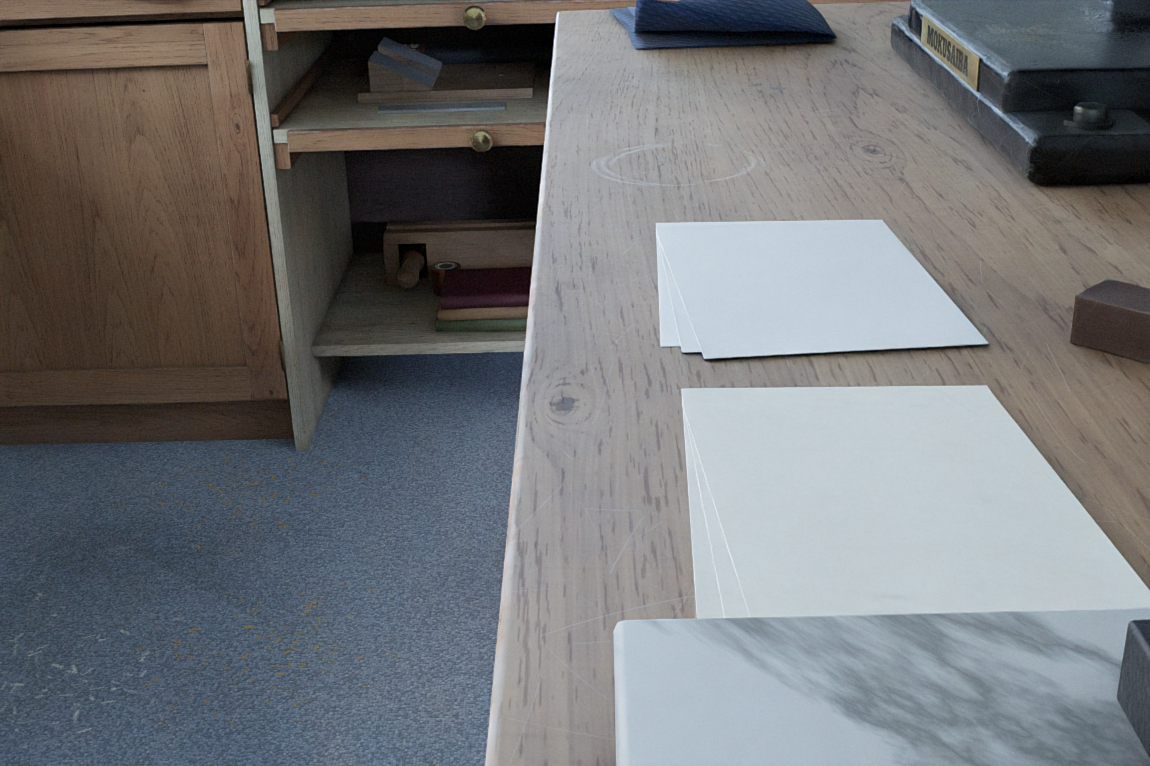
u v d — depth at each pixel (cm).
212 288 226.8
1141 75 62.2
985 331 45.5
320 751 165.8
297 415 234.8
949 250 52.8
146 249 224.2
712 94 77.3
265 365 231.2
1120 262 51.0
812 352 44.1
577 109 75.1
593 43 91.7
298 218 234.4
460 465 231.3
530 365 44.2
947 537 33.7
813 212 57.5
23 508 222.3
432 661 181.6
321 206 254.5
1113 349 43.4
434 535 210.9
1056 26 71.4
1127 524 34.1
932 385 41.8
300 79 237.6
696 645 25.0
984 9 76.4
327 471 230.8
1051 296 48.1
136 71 212.9
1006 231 54.6
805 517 34.7
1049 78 62.3
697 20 88.5
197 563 205.5
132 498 224.3
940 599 31.2
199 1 207.8
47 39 210.2
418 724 169.9
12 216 222.2
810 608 31.1
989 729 22.6
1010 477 36.3
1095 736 22.3
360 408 252.6
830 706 23.2
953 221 55.9
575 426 40.1
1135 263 50.9
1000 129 63.4
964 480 36.2
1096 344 43.7
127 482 229.3
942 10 76.4
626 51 89.0
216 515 218.4
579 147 67.9
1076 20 72.8
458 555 205.4
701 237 54.6
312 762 164.0
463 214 284.1
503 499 220.3
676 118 72.6
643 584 32.4
